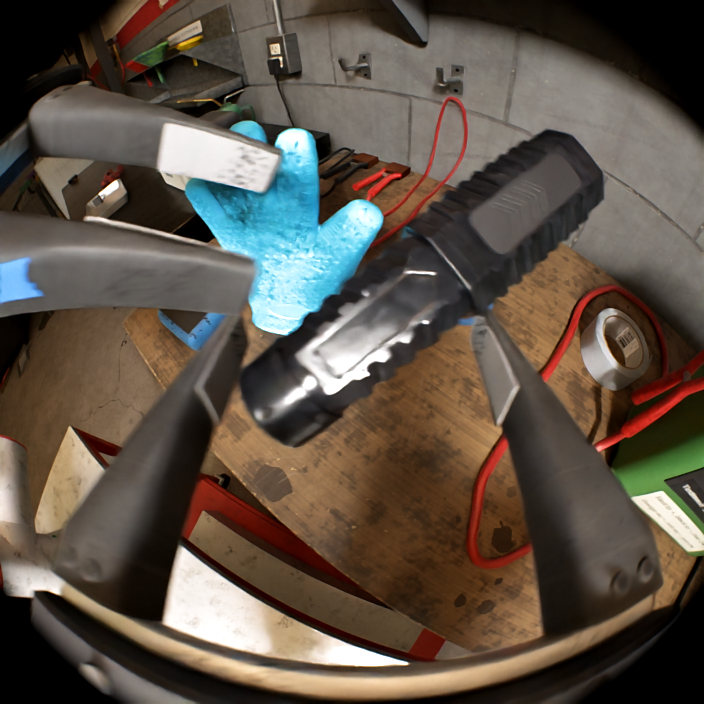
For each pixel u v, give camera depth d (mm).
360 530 285
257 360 89
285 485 312
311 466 321
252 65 591
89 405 1320
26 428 1259
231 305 57
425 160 587
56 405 1332
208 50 484
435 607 235
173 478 55
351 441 332
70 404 1330
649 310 365
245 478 318
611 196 351
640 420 212
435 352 375
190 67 681
